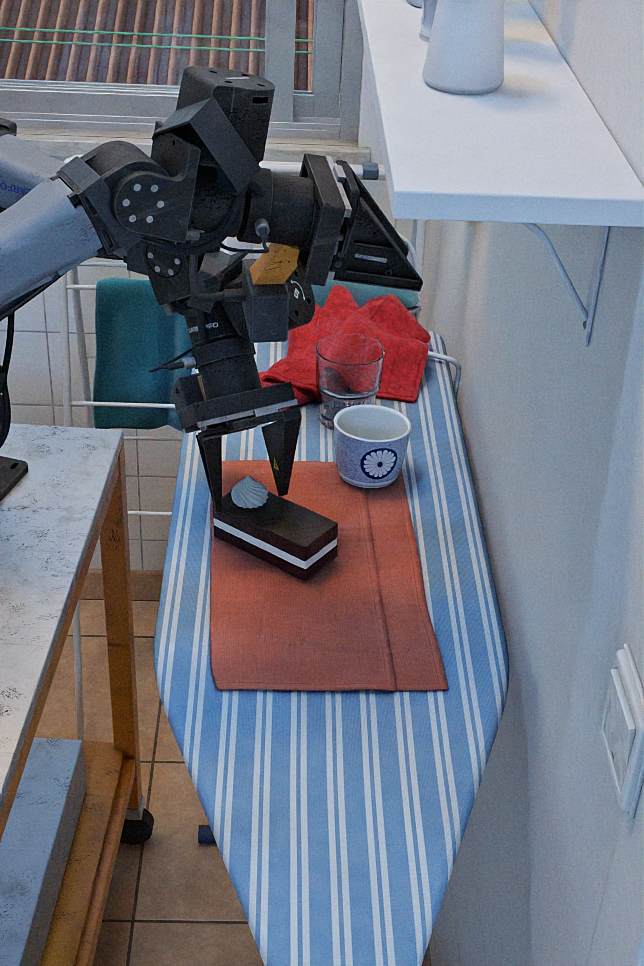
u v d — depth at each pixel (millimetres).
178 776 2198
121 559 1740
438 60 997
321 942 905
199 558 1269
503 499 1349
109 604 1785
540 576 1153
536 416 1190
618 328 912
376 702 1110
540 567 1154
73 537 1463
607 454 933
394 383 1561
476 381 1552
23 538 1458
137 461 2405
